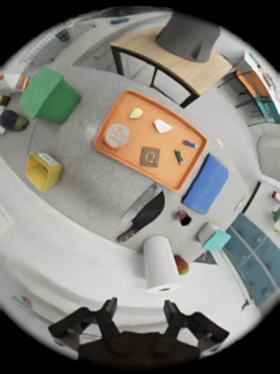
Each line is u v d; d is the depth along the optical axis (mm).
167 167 339
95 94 248
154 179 329
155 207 380
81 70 195
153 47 137
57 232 330
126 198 378
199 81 193
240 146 1100
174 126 292
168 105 268
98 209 394
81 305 151
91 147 315
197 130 273
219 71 150
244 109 837
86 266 292
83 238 393
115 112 275
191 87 211
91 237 424
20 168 320
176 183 359
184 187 366
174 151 321
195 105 954
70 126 284
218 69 146
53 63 134
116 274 327
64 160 325
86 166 336
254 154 1118
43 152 307
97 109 270
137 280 341
